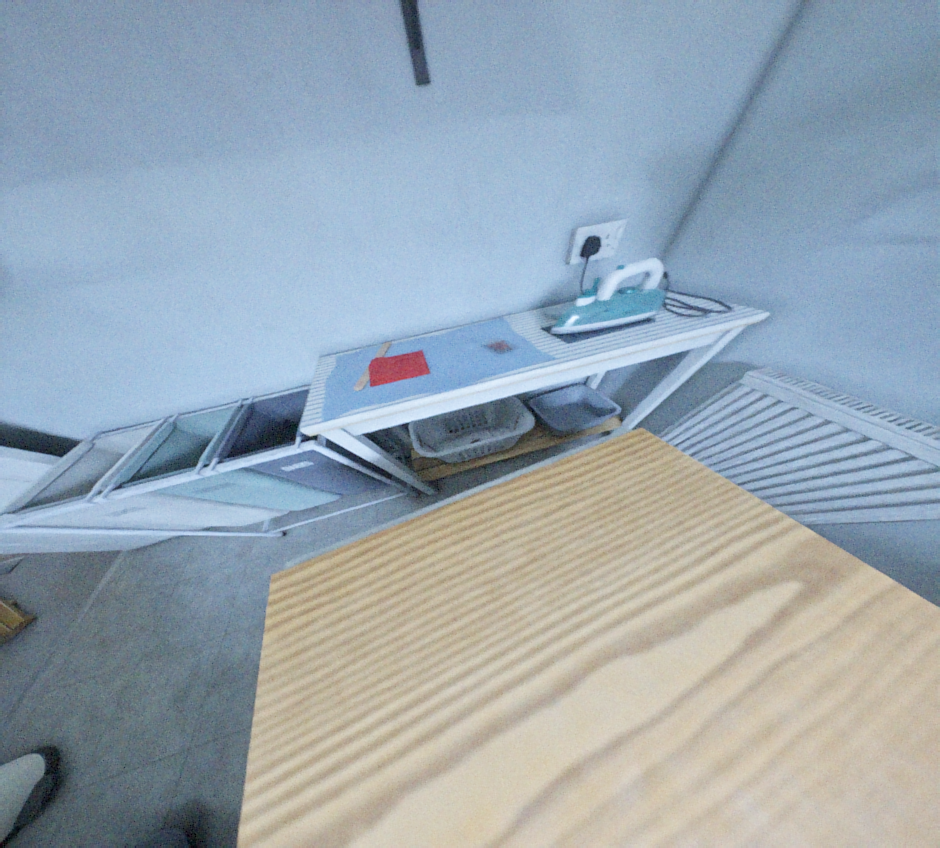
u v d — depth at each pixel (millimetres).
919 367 415
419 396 459
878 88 349
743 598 255
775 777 180
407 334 694
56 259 387
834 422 482
